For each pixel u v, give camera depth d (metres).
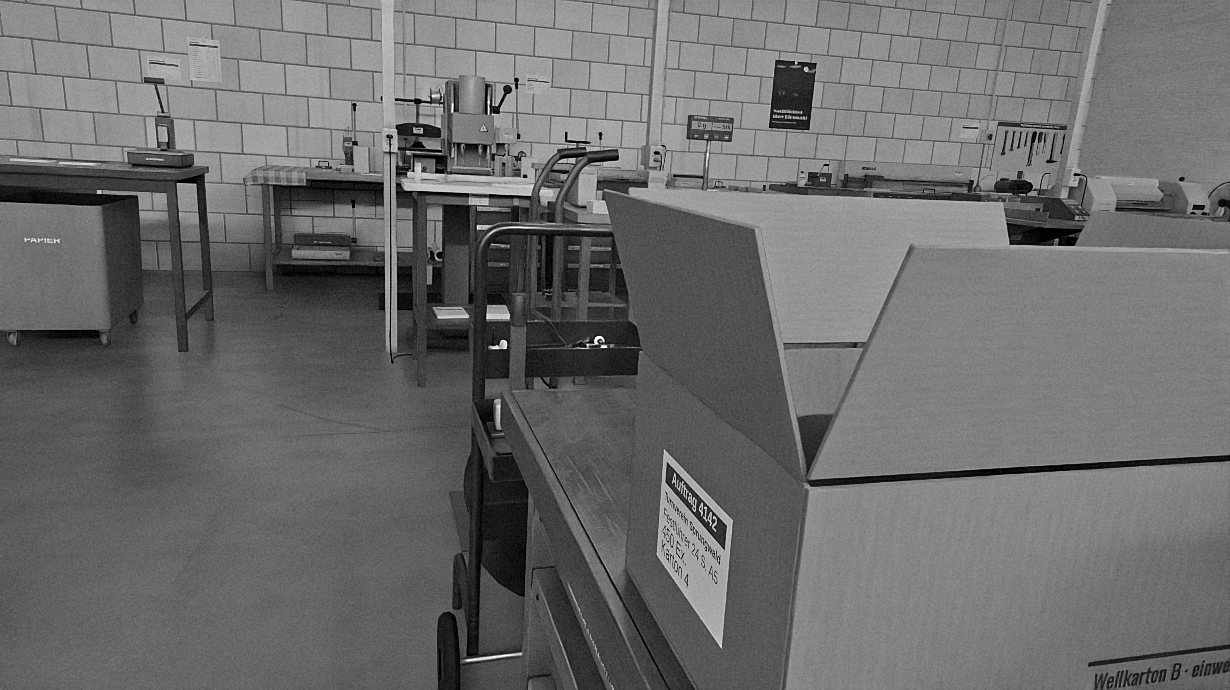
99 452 2.879
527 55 6.699
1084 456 0.364
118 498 2.544
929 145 7.958
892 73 7.660
